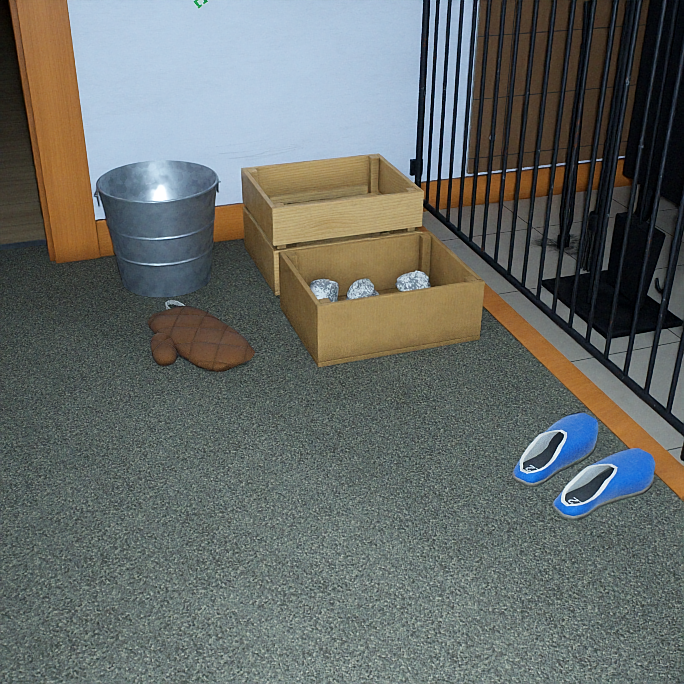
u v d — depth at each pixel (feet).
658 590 4.291
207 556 4.459
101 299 6.726
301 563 4.423
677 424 5.074
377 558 4.456
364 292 6.389
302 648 3.981
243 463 5.083
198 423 5.405
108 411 5.502
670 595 4.264
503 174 6.482
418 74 7.545
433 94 7.361
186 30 6.797
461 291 6.032
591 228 6.509
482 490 4.901
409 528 4.641
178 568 4.388
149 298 6.746
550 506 4.795
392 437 5.302
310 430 5.354
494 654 3.961
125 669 3.878
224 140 7.272
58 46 6.509
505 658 3.943
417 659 3.935
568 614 4.160
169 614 4.140
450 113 7.800
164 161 7.020
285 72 7.180
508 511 4.758
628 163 7.222
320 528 4.636
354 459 5.122
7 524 4.643
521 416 5.493
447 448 5.216
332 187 7.484
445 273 6.537
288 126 7.390
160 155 7.162
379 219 6.780
